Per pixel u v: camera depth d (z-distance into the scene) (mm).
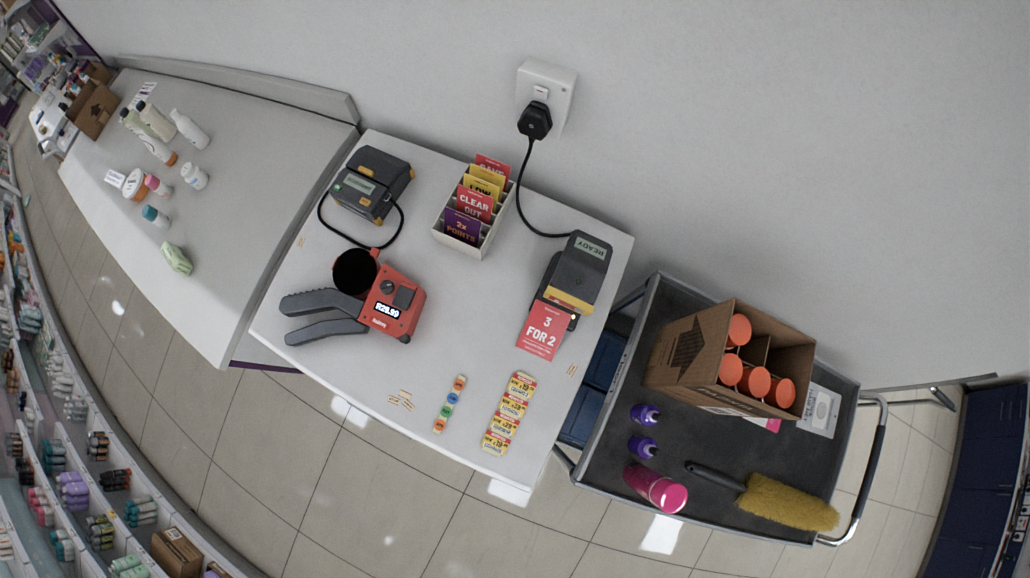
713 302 690
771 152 377
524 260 677
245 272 678
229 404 1405
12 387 654
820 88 257
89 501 736
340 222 689
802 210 424
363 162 654
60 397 1030
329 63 612
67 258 1559
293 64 652
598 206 716
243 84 771
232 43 625
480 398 612
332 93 697
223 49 661
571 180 677
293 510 1295
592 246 502
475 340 637
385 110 713
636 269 891
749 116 352
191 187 734
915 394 1454
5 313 814
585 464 601
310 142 764
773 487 598
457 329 642
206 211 715
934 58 124
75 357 1320
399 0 412
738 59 294
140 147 780
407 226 690
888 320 473
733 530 559
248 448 1356
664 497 444
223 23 551
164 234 698
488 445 587
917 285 354
